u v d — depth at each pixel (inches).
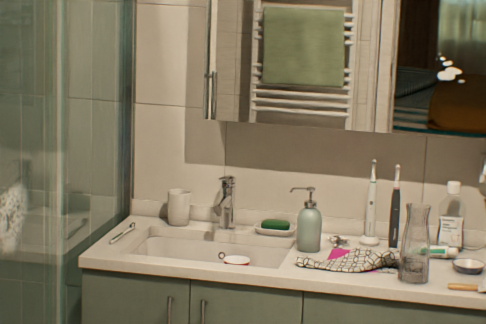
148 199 143.80
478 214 135.30
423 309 119.80
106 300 127.34
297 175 139.07
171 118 141.08
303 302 122.50
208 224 140.94
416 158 135.58
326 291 121.18
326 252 131.28
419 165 135.67
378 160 136.59
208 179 141.61
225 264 125.55
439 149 134.77
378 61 129.31
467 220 135.72
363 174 137.32
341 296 121.43
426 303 119.15
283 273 123.21
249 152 139.80
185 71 139.52
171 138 141.59
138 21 139.56
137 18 139.51
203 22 137.86
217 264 125.45
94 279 127.16
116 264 125.73
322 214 139.37
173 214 139.25
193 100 140.02
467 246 135.77
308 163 138.49
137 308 126.74
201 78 139.26
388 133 135.70
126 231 135.76
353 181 137.75
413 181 136.20
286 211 140.27
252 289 123.42
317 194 139.01
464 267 124.70
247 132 139.37
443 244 132.86
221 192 138.38
